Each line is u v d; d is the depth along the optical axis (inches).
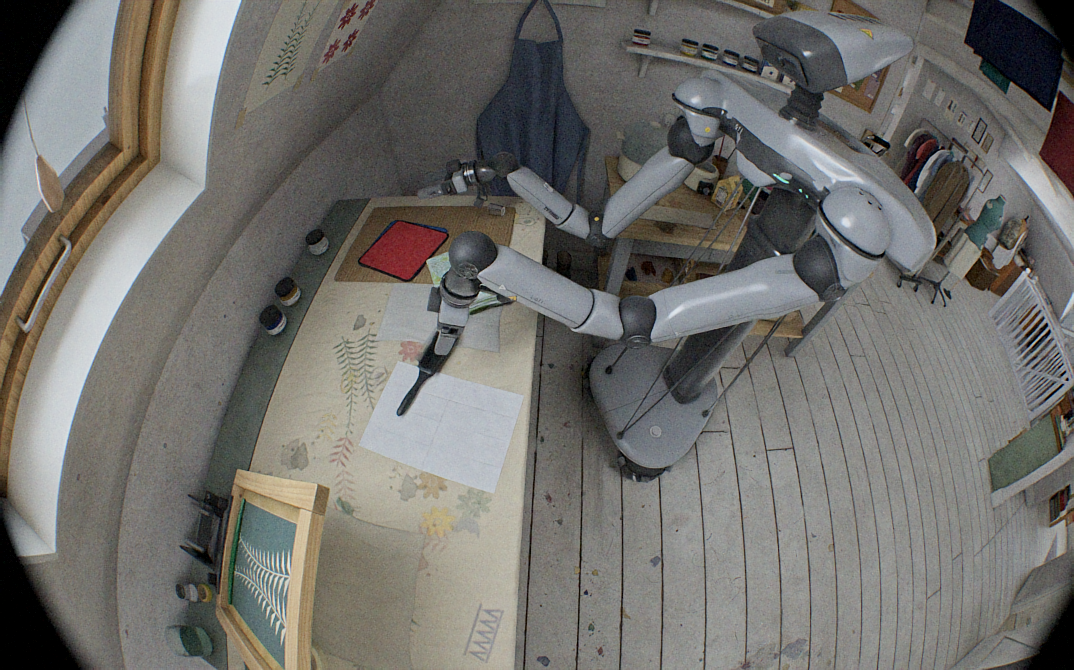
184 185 13.84
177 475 17.91
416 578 20.07
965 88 49.65
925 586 37.13
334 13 16.37
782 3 29.54
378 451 25.26
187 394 20.69
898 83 35.50
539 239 39.88
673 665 38.68
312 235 36.16
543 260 80.54
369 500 22.97
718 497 56.12
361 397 27.78
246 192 23.25
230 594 13.74
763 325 69.18
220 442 23.40
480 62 47.33
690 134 26.91
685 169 29.60
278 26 11.47
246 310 29.35
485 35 43.42
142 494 13.09
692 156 28.22
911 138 74.28
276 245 33.42
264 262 31.66
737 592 45.69
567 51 45.80
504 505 23.84
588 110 54.44
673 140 28.20
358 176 50.17
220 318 25.38
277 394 26.96
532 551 50.43
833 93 42.46
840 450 60.57
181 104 9.86
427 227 39.77
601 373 57.72
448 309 23.42
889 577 41.64
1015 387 69.78
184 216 14.15
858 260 15.72
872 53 10.72
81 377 6.34
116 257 9.36
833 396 68.42
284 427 25.30
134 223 10.57
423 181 66.84
